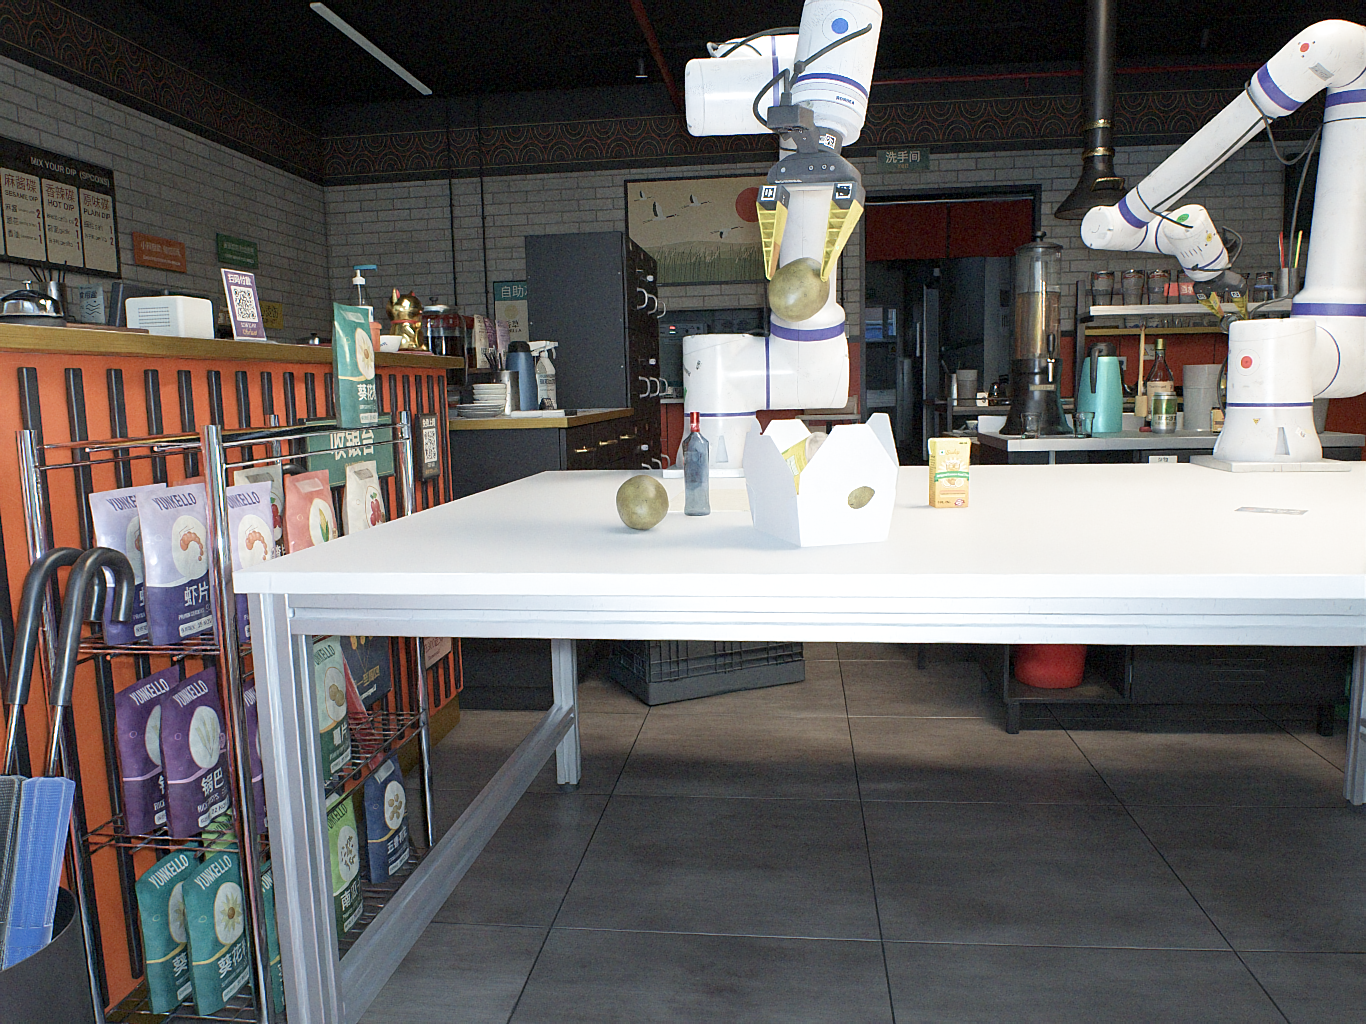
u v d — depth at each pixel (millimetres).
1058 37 5747
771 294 1202
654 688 3035
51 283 3846
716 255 6581
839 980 1610
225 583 1179
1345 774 2181
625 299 4040
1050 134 6242
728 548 1173
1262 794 2267
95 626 1372
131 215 4831
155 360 1524
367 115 6748
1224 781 2349
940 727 2787
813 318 2012
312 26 5287
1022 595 974
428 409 2679
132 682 1463
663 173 6566
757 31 5576
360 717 1772
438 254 6817
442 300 6856
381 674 2300
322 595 1093
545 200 6681
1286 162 1993
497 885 1954
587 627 1053
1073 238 6309
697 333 10219
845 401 2101
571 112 6583
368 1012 1551
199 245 5401
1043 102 6221
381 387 2345
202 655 1640
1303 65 1875
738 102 1312
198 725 1311
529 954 1708
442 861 1587
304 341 6117
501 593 1051
